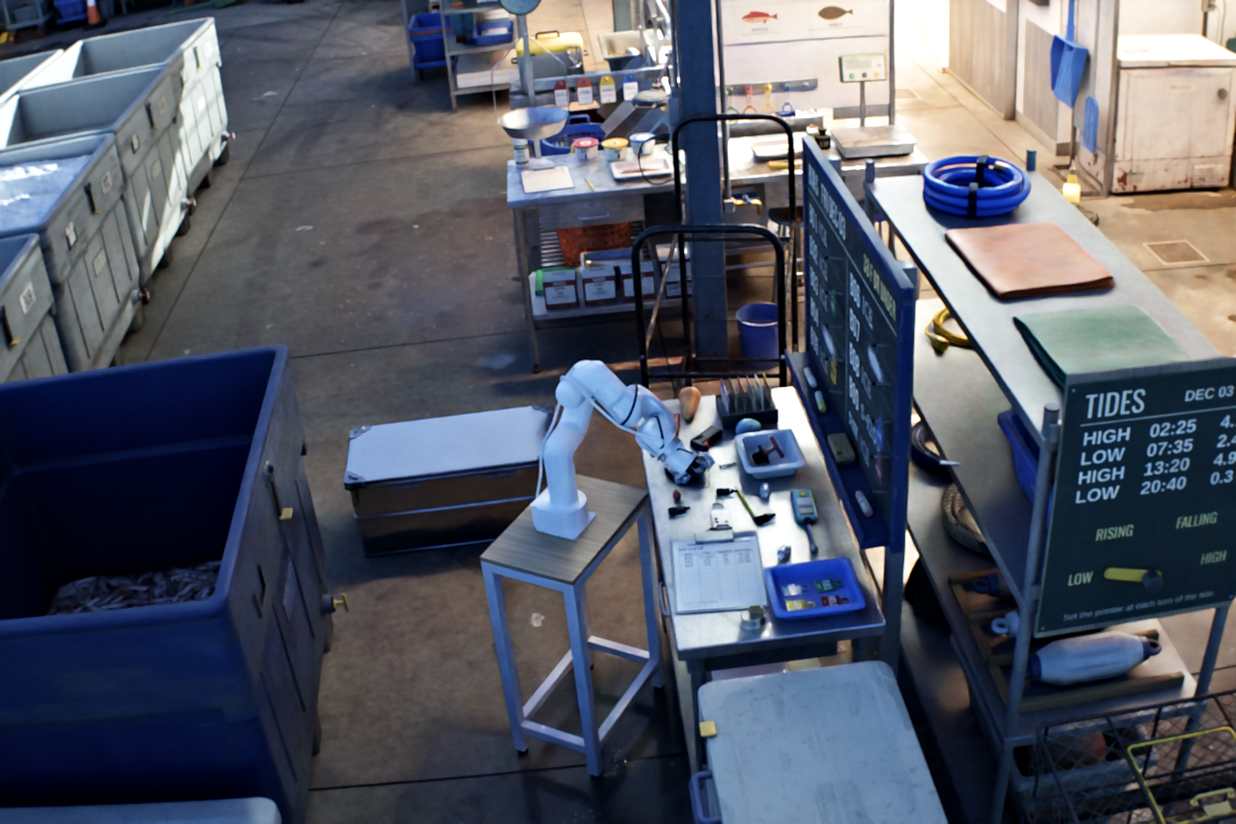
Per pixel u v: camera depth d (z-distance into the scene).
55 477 4.094
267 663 3.307
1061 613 2.679
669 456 3.335
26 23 14.796
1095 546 2.592
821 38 5.824
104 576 4.249
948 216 3.484
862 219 2.947
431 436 4.919
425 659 4.331
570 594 3.421
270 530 3.466
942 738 3.557
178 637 2.901
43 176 6.219
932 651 3.880
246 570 3.137
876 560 4.297
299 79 11.232
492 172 8.508
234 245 7.789
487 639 4.403
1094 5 7.114
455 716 4.079
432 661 4.320
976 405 3.419
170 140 7.671
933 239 3.354
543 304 5.969
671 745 3.903
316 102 10.478
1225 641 4.050
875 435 3.044
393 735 4.017
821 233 3.414
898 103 9.242
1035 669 3.009
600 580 4.645
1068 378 2.380
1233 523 2.603
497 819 3.684
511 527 3.627
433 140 9.236
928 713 3.651
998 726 2.958
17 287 4.898
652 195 7.906
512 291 6.837
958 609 3.342
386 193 8.336
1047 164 7.993
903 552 3.135
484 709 4.100
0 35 15.721
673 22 5.087
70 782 3.141
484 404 5.812
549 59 7.850
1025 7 8.219
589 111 8.372
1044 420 2.474
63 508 4.153
